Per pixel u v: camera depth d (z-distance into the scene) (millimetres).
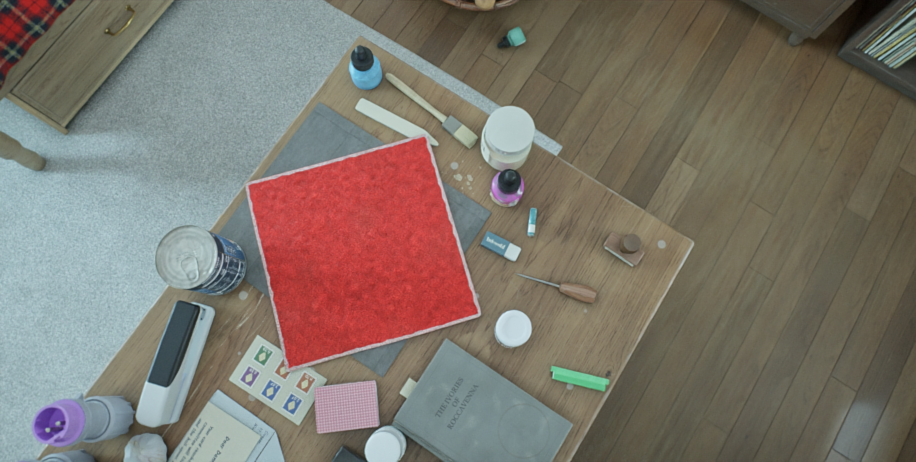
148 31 1952
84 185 1826
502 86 1916
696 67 1938
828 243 1798
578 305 953
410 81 1045
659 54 1946
